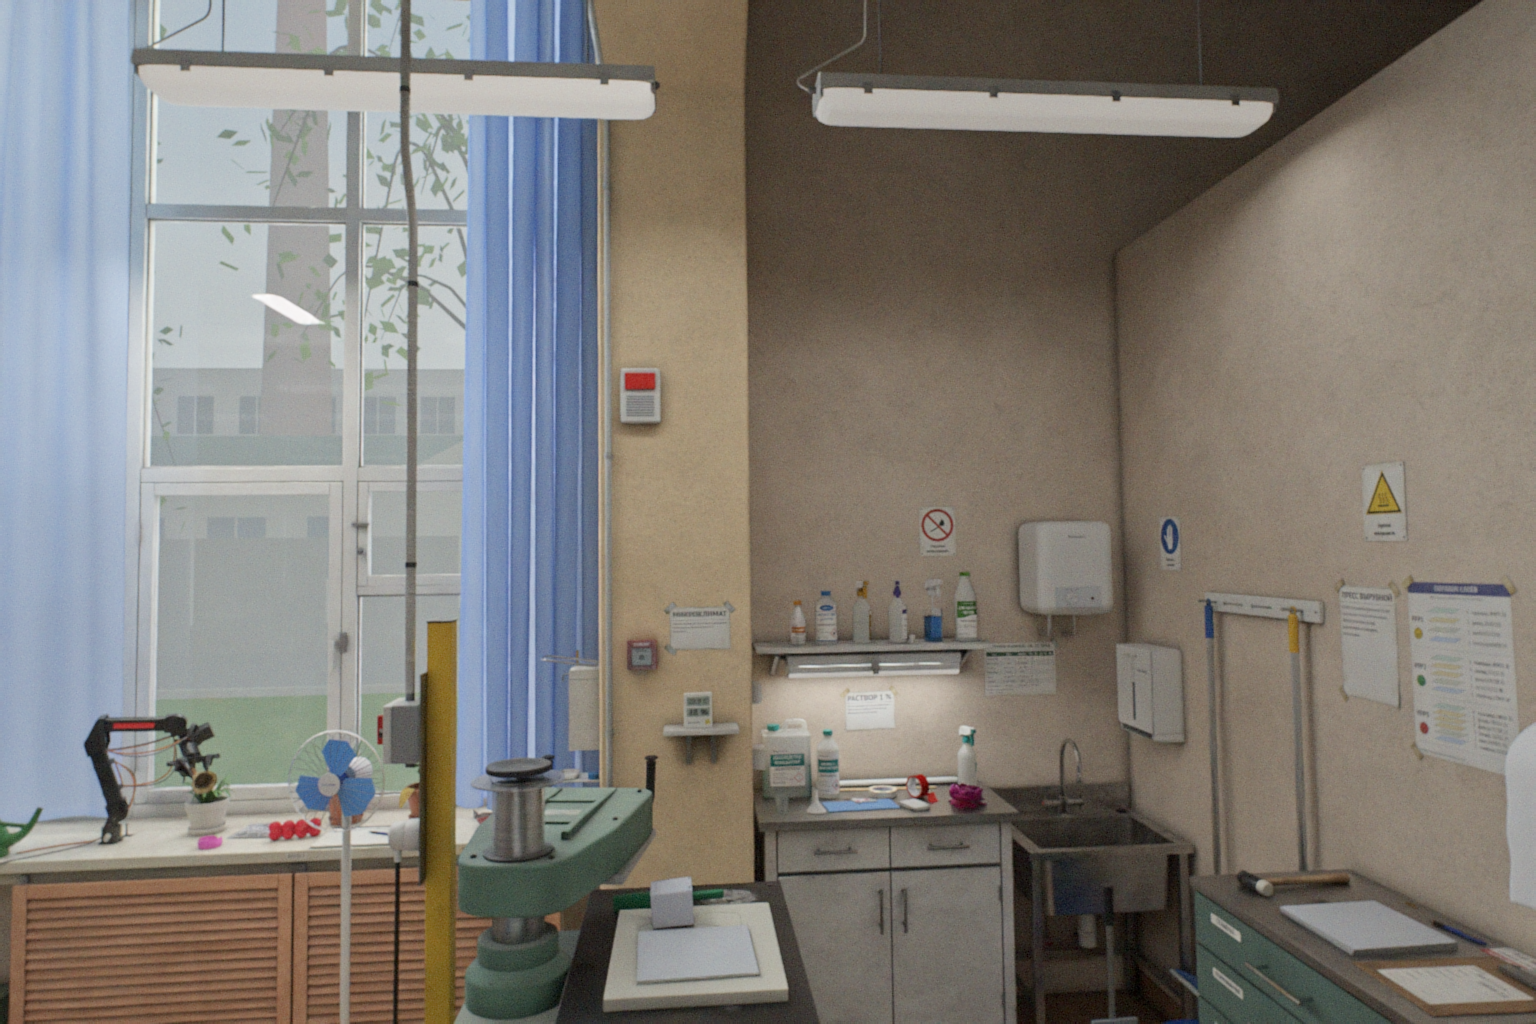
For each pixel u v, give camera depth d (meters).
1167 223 3.554
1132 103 2.580
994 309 3.939
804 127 3.902
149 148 3.828
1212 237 3.252
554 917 3.338
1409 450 2.375
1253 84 4.102
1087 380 3.961
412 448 2.359
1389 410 2.441
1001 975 3.361
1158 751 3.654
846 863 3.330
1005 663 3.864
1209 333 3.275
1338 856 2.646
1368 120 2.507
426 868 2.315
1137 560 3.812
